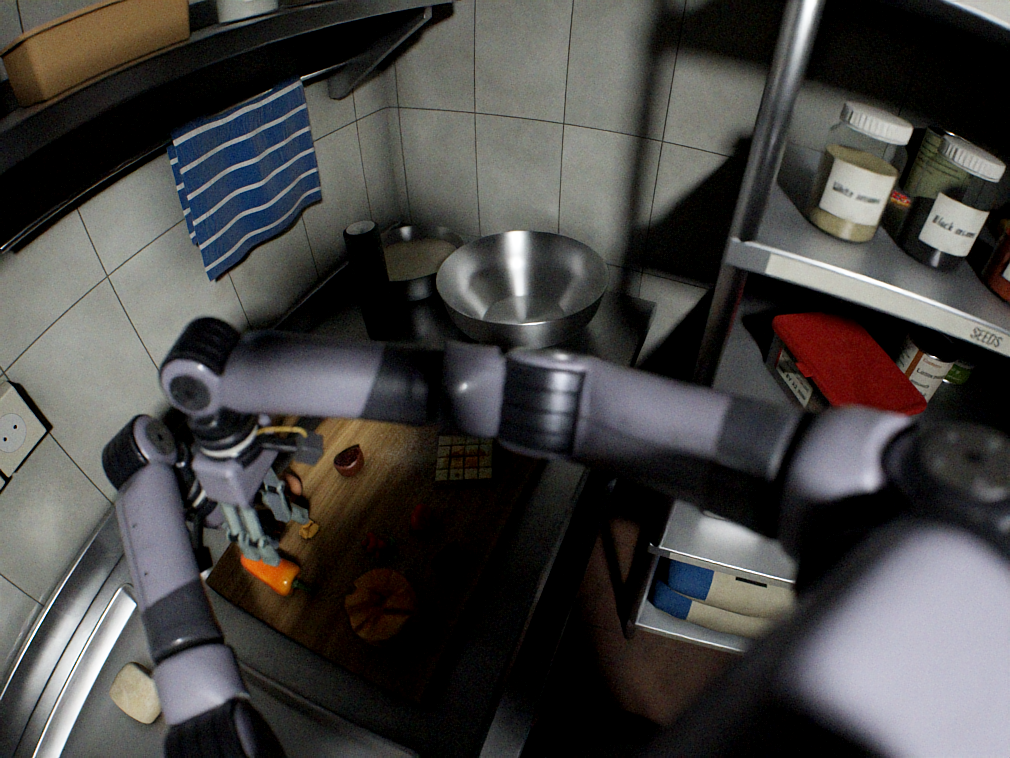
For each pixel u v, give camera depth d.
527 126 0.909
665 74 0.790
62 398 0.406
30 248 0.308
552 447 0.405
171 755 0.220
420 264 1.008
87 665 0.394
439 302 1.022
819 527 0.269
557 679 1.340
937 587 0.139
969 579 0.142
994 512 0.212
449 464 0.725
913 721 0.111
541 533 0.714
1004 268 0.533
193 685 0.267
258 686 0.479
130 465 0.325
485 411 0.405
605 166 0.944
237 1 0.352
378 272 0.820
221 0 0.343
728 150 0.870
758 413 0.319
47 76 0.178
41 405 0.373
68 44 0.182
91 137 0.340
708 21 0.706
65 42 0.178
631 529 1.706
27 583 0.356
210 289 0.643
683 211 0.981
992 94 0.661
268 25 0.356
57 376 0.393
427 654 0.550
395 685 0.517
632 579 1.586
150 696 0.401
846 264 0.524
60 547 0.419
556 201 1.022
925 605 0.134
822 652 0.123
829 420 0.286
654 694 1.353
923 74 0.678
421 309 1.000
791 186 0.660
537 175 0.985
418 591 0.600
